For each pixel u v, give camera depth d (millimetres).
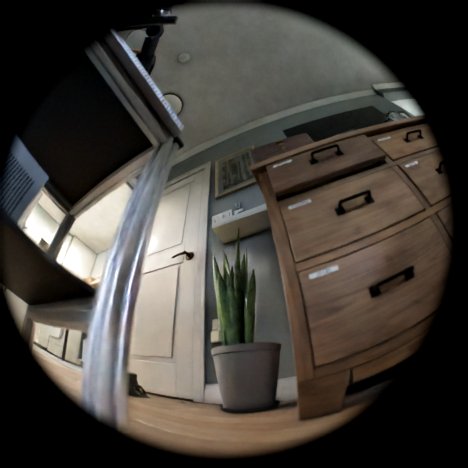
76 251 3636
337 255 463
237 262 901
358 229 468
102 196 675
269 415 368
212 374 845
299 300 445
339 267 440
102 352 183
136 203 365
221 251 1330
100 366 169
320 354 339
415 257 332
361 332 321
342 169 575
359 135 652
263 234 1259
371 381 407
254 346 594
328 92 1899
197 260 1359
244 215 1197
